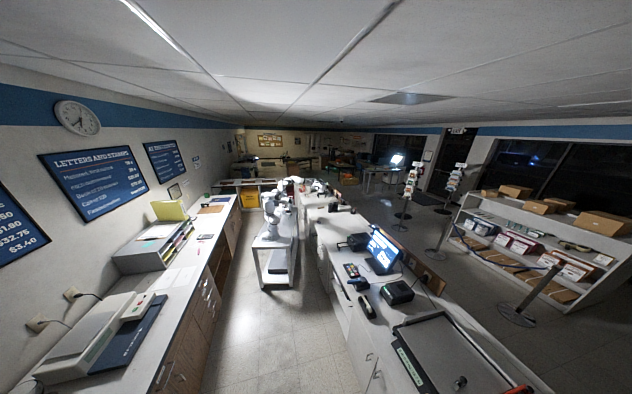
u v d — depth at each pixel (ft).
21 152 3.367
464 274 8.863
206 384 4.830
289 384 4.870
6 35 2.234
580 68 2.822
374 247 5.612
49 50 2.656
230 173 18.812
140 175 6.294
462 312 4.267
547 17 1.637
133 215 5.837
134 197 5.894
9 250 3.053
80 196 4.268
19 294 3.138
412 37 2.038
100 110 5.083
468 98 5.370
